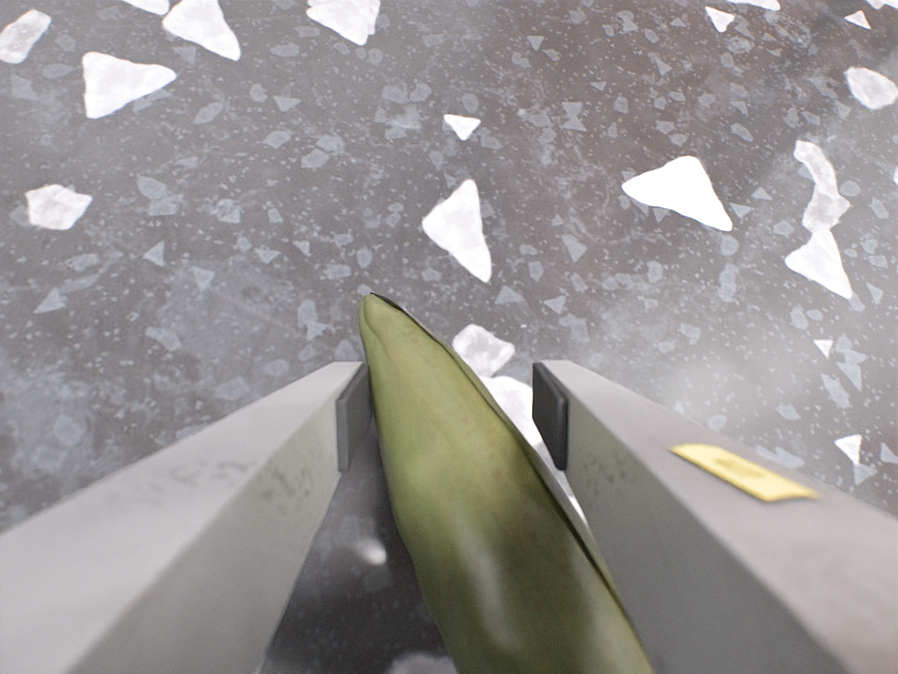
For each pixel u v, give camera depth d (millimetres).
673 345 222
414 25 267
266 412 85
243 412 85
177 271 203
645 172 254
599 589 93
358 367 127
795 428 217
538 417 123
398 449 113
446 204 231
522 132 252
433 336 131
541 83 265
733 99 281
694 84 281
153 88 231
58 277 195
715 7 306
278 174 224
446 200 232
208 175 219
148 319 194
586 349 216
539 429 121
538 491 103
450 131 246
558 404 100
